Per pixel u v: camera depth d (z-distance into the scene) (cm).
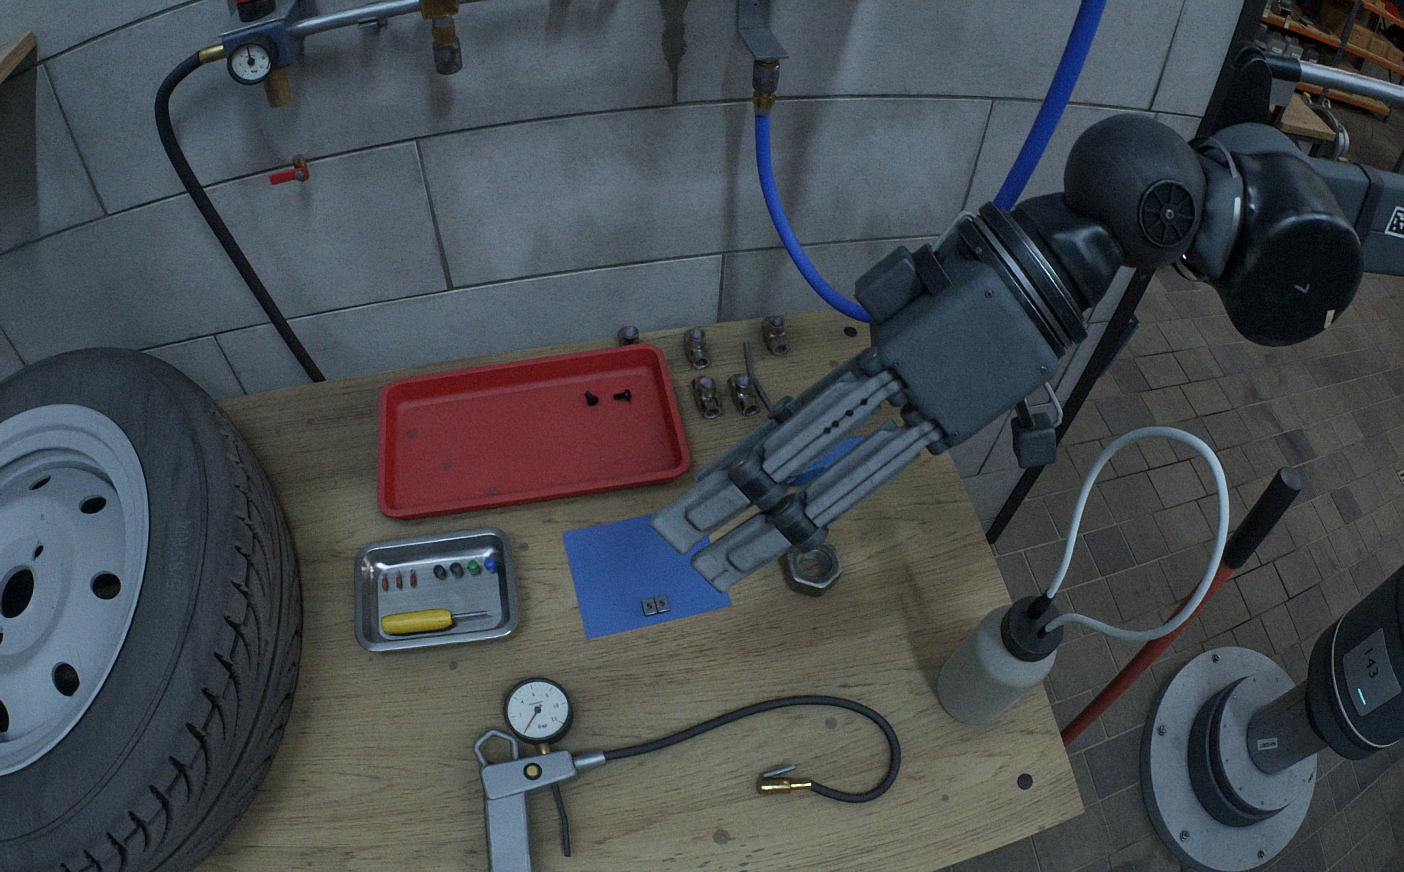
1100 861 123.7
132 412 60.5
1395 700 76.6
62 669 61.2
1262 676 129.3
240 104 60.8
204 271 74.3
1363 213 32.6
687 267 89.6
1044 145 44.2
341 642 66.3
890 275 39.3
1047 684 149.0
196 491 55.4
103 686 45.8
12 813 36.7
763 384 85.2
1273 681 128.2
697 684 65.2
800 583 68.9
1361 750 85.9
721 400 83.8
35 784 38.9
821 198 84.9
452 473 77.6
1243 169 31.5
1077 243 34.5
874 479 40.3
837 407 39.2
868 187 84.7
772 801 58.8
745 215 85.1
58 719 44.6
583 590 70.4
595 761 59.2
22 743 42.6
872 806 58.3
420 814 57.2
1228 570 65.5
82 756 40.9
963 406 37.3
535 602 69.6
